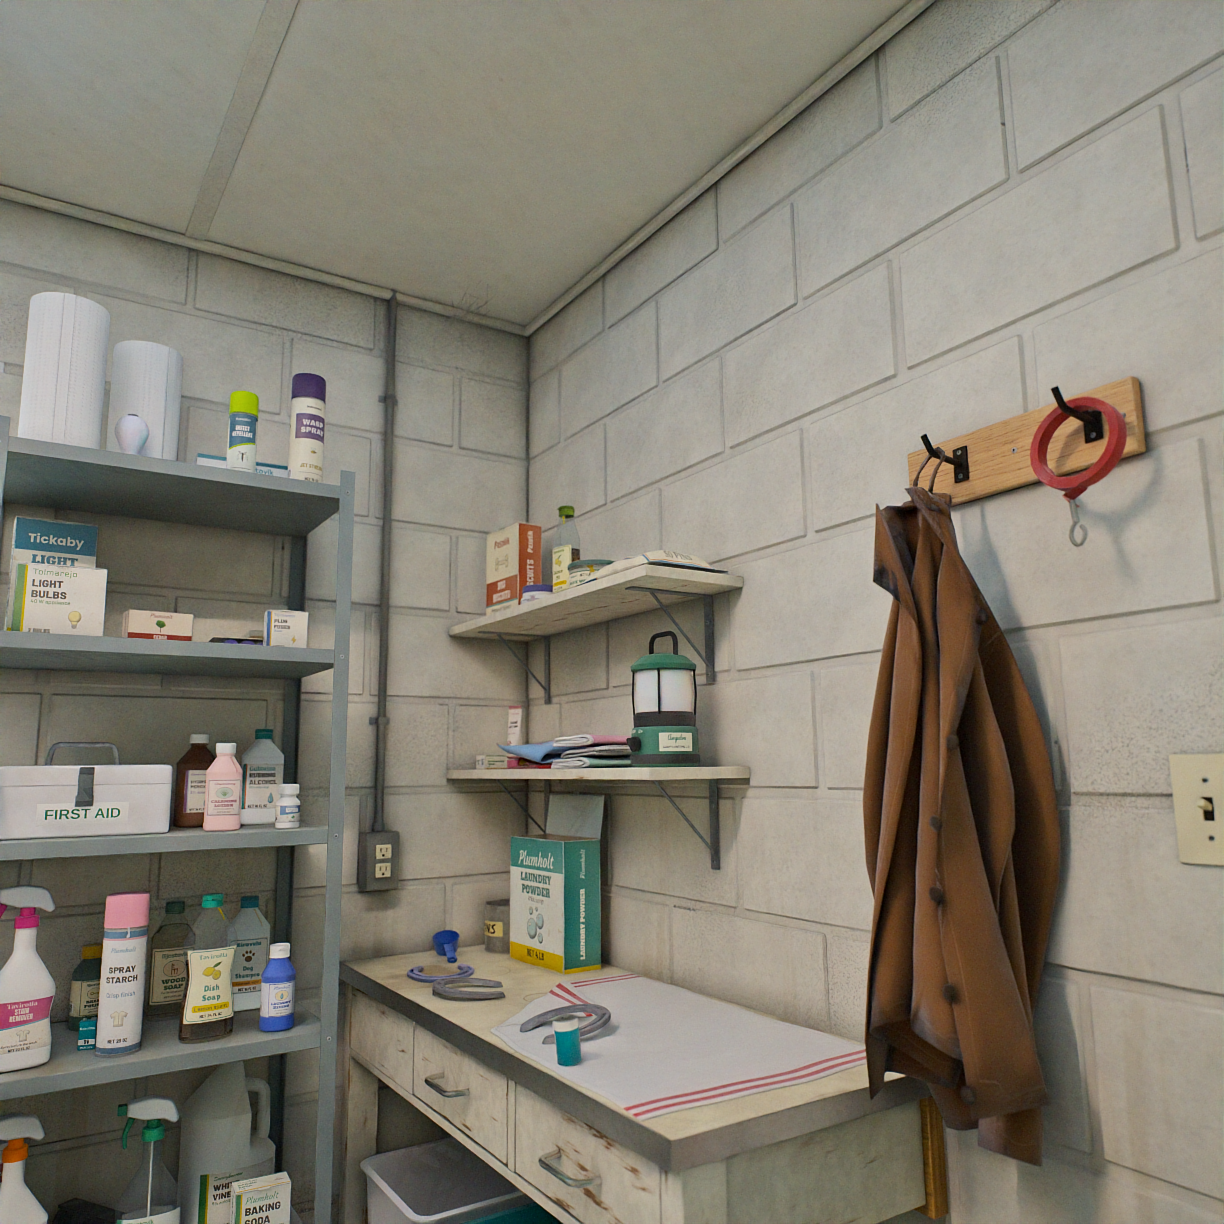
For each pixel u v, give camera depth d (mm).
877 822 1178
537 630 2153
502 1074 1378
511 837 2037
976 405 1284
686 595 1719
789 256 1629
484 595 2292
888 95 1464
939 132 1374
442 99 1614
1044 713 1166
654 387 1955
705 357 1815
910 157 1417
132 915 1528
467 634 2203
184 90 1585
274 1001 1626
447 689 2206
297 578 2047
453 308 2304
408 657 2165
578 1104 1170
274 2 1398
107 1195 1712
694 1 1414
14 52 1497
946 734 1094
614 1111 1104
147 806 1581
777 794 1559
